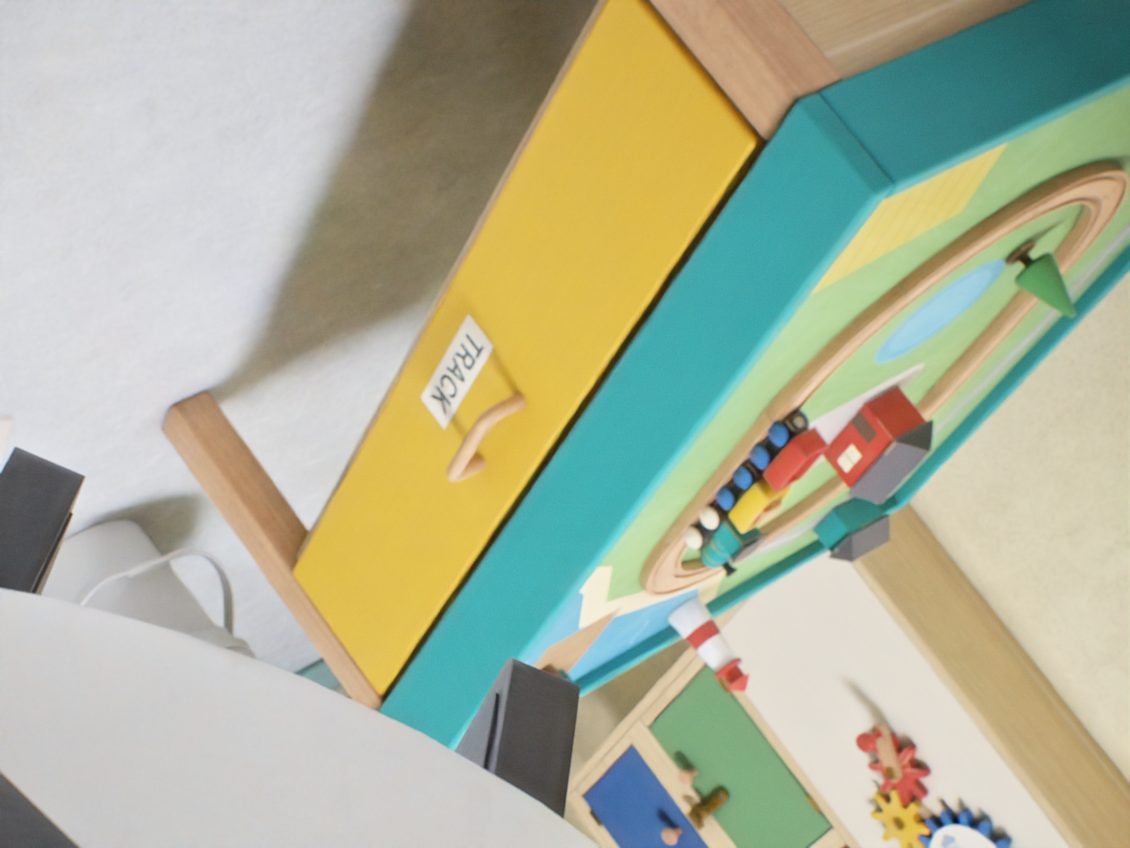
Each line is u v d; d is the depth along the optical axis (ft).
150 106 5.991
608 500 6.086
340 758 0.292
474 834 0.294
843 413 6.910
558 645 7.240
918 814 9.485
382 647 7.361
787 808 10.173
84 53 5.569
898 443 6.935
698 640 7.961
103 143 6.004
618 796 11.188
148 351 7.321
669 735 10.638
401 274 8.102
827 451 7.195
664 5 5.152
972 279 6.433
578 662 7.708
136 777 0.271
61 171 5.993
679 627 7.991
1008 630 9.205
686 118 5.245
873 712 9.446
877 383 6.844
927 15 5.394
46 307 6.611
